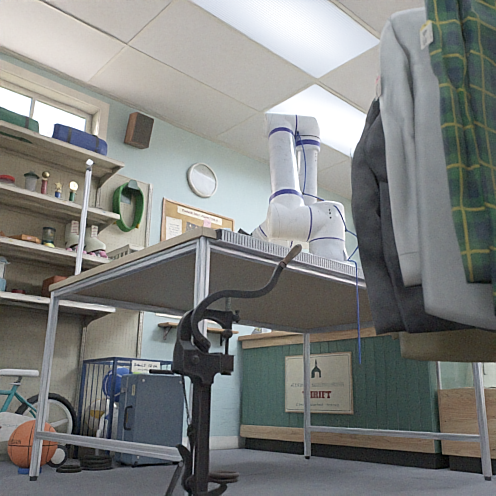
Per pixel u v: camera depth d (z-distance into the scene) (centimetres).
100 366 363.8
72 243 336.8
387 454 336.9
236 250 183.6
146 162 428.3
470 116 83.0
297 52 358.7
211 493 118.0
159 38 347.8
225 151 491.0
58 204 336.7
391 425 335.5
